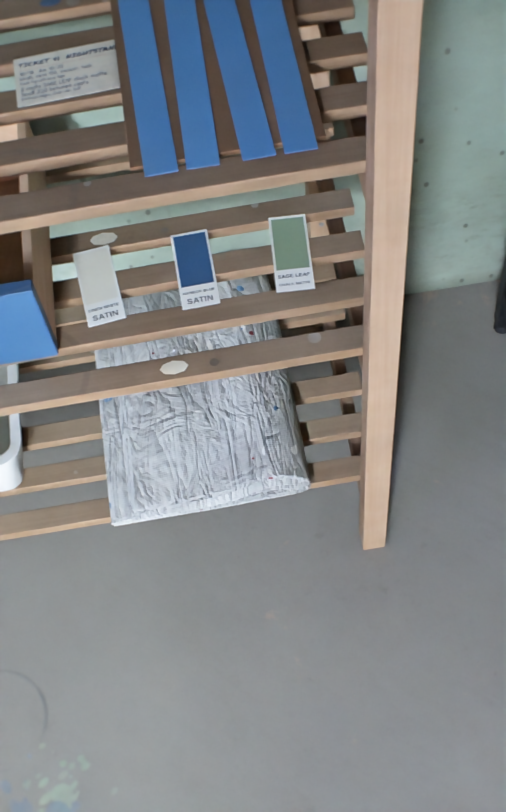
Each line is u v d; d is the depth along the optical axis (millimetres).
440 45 1567
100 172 1577
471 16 1528
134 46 1184
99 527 1906
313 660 1760
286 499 1904
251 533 1878
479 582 1803
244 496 1665
